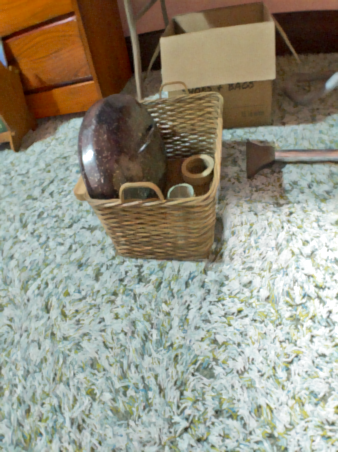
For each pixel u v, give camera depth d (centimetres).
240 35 83.3
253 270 64.5
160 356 56.5
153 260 72.5
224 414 47.9
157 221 61.3
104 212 62.7
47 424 51.7
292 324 54.7
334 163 82.5
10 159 131.8
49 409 54.0
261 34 81.6
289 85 111.9
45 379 58.1
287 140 94.3
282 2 126.3
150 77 160.0
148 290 67.3
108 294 68.8
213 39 85.7
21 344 64.9
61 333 65.0
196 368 54.1
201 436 45.8
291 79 114.3
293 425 44.2
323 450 40.1
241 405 47.7
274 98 113.8
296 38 133.1
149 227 63.2
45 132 141.9
